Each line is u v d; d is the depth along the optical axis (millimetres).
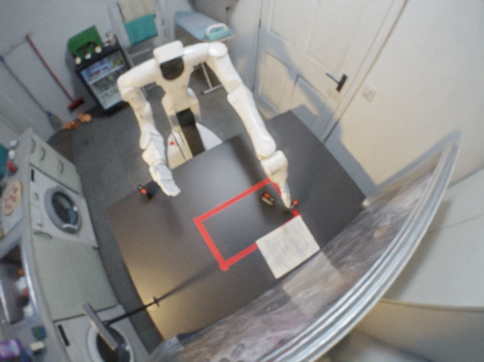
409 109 749
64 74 1686
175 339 696
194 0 1923
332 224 973
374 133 1051
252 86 2061
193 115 1167
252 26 1458
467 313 169
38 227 879
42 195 1057
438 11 335
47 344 480
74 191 1567
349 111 1151
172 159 1535
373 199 950
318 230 961
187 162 1122
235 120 2193
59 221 1103
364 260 436
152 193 1038
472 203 387
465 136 503
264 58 1621
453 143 420
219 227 968
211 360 392
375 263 308
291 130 1232
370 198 967
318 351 224
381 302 485
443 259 361
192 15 1824
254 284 851
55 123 2001
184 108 1073
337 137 1384
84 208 1632
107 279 1432
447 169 376
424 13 397
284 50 1346
